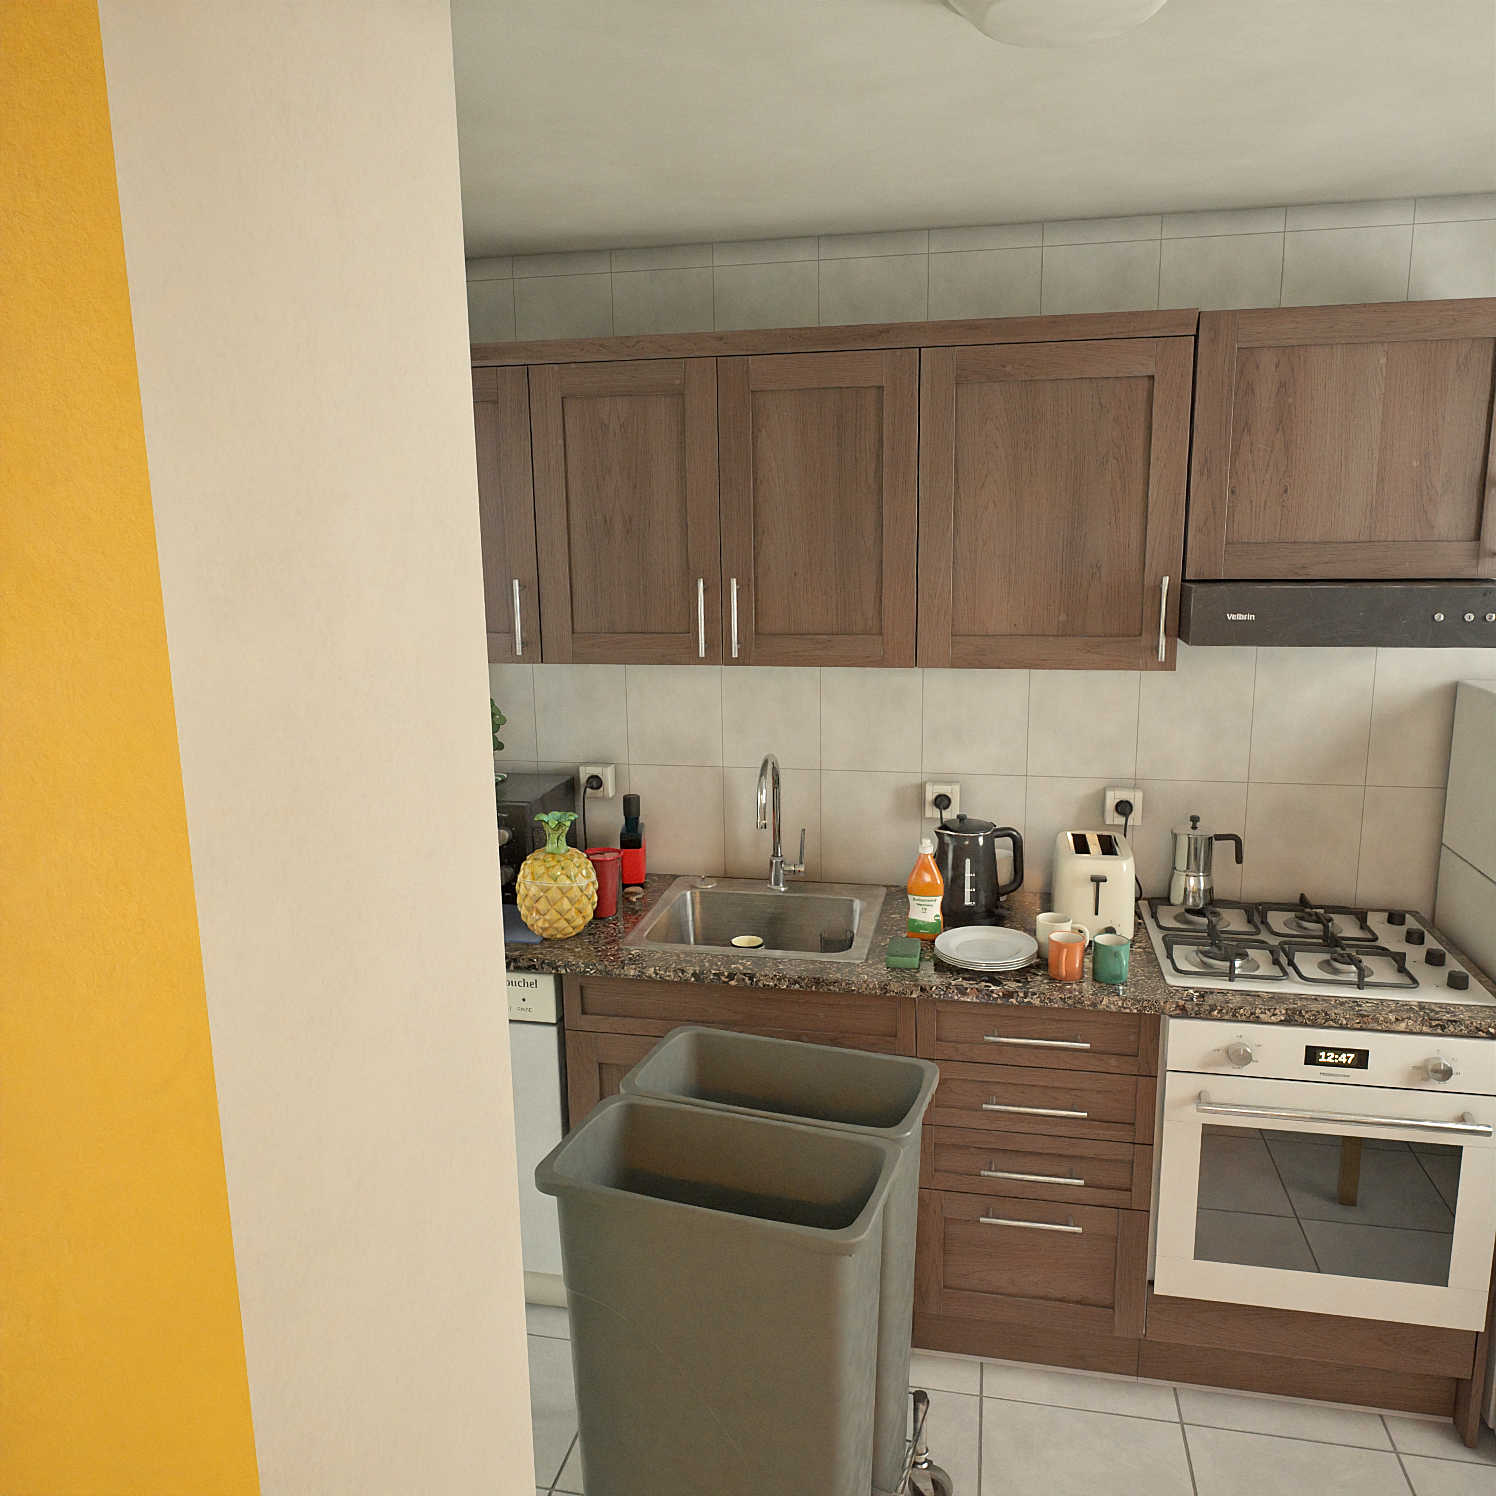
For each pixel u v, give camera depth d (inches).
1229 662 105.11
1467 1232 85.91
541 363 99.64
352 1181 16.18
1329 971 91.33
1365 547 89.18
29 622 12.61
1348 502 89.12
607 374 98.64
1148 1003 87.67
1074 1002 88.82
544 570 103.04
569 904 99.36
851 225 101.49
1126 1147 91.78
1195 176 88.16
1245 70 66.95
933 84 68.38
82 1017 13.46
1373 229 96.46
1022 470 93.54
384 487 16.57
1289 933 98.10
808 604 99.11
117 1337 14.27
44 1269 14.30
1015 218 99.95
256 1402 14.14
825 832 115.88
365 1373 16.64
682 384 97.50
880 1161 70.27
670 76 66.50
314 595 14.93
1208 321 88.47
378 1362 17.00
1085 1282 94.95
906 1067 81.07
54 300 11.83
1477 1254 86.06
